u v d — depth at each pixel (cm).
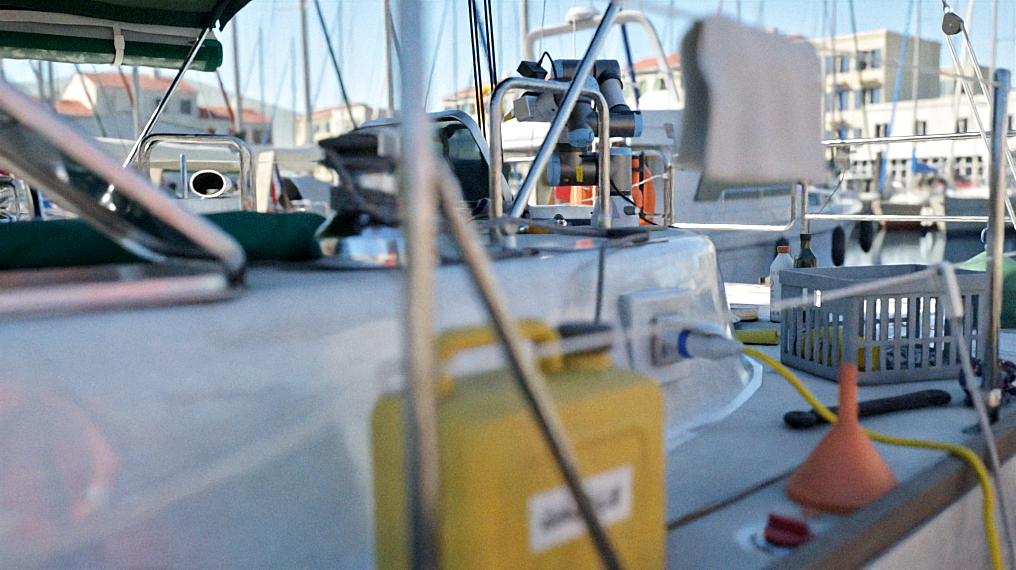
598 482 86.0
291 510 99.3
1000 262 155.5
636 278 164.8
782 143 96.8
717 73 86.5
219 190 351.7
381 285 116.9
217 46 363.2
